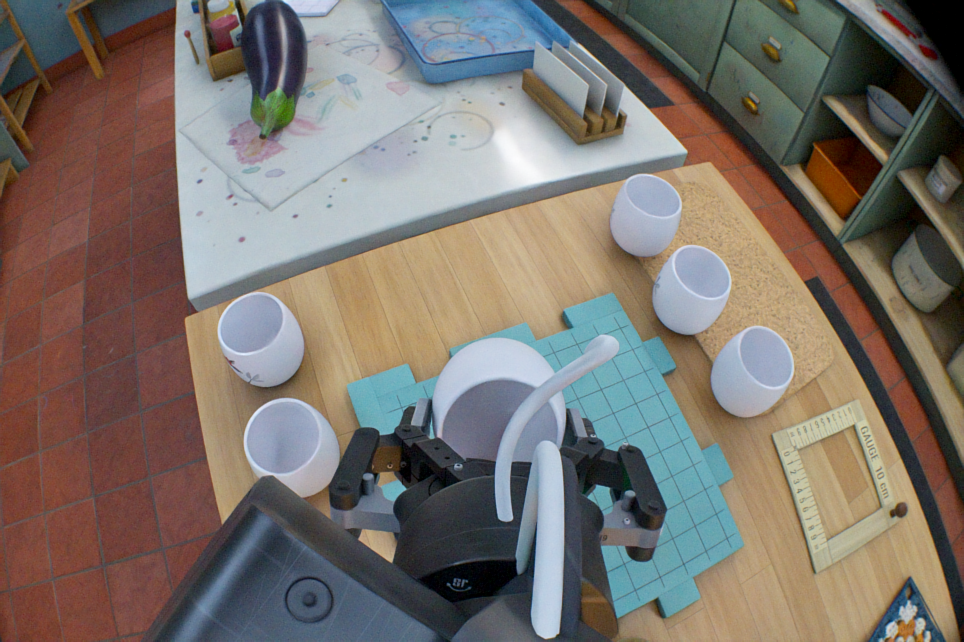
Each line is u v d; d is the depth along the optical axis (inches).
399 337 20.82
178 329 61.46
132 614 46.69
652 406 18.48
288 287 22.19
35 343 62.42
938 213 40.79
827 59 45.40
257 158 27.16
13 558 49.17
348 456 9.28
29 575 48.32
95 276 66.62
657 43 77.20
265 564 2.63
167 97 85.46
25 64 89.92
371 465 9.44
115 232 70.06
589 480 9.93
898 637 13.48
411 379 19.49
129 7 92.50
